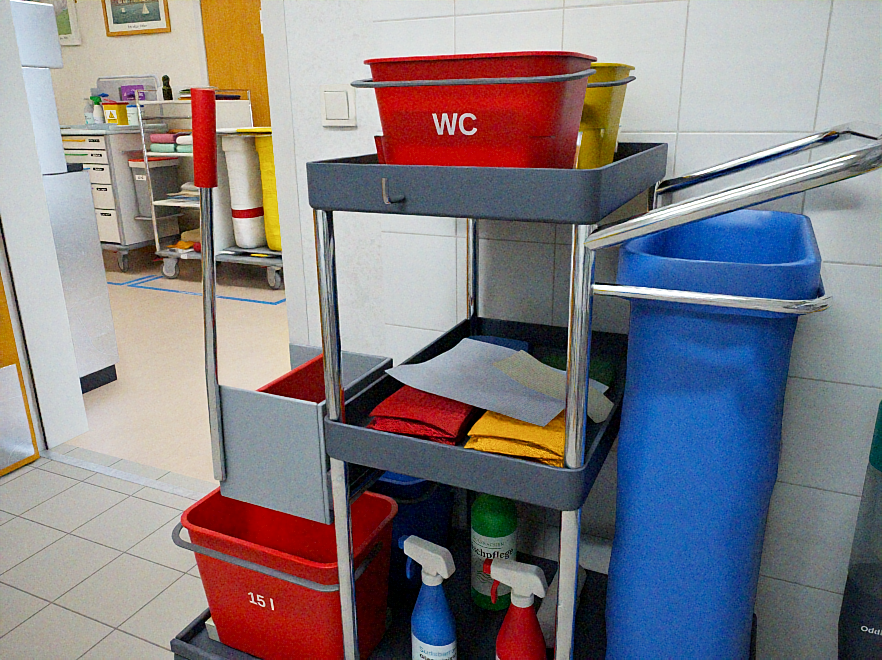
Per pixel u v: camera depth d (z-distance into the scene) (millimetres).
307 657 1121
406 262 1430
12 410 2079
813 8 1020
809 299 655
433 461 849
